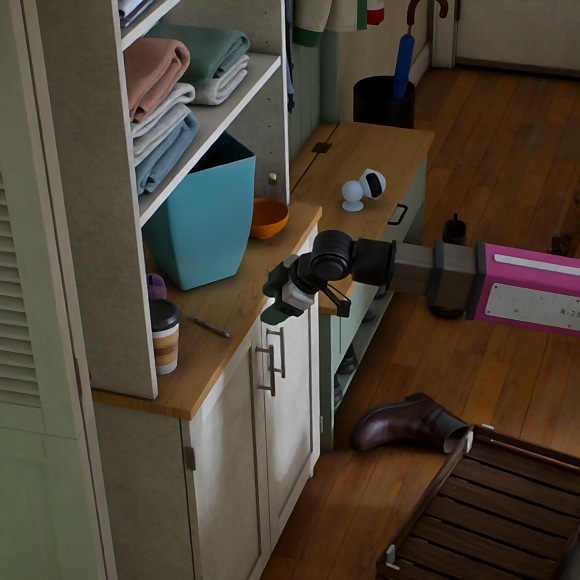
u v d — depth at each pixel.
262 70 2.532
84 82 1.906
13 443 2.002
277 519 2.904
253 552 2.785
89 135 1.957
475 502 2.757
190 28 2.476
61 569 2.156
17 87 1.627
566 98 5.077
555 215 4.305
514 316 2.164
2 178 1.726
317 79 3.782
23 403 1.950
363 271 2.156
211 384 2.282
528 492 2.780
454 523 2.707
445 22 5.239
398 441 3.340
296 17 3.458
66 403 1.921
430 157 4.678
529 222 4.270
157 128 2.121
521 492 2.781
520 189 4.461
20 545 2.139
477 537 2.669
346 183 3.408
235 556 2.659
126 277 2.091
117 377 2.226
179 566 2.452
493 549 2.639
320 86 3.824
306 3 3.423
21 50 1.608
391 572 2.540
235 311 2.455
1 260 1.802
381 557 2.566
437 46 5.309
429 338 3.724
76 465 1.991
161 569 2.475
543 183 4.494
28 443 1.993
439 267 2.133
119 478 2.369
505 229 4.235
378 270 2.153
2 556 2.168
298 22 3.461
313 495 3.173
